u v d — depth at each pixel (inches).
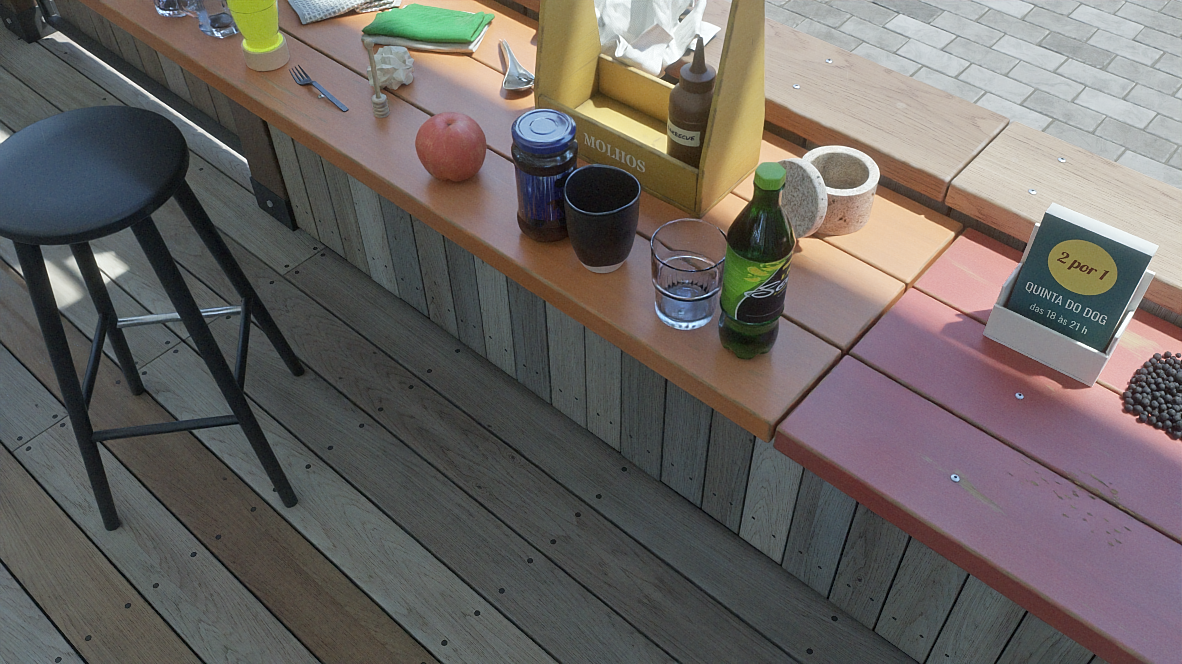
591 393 82.03
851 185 48.34
